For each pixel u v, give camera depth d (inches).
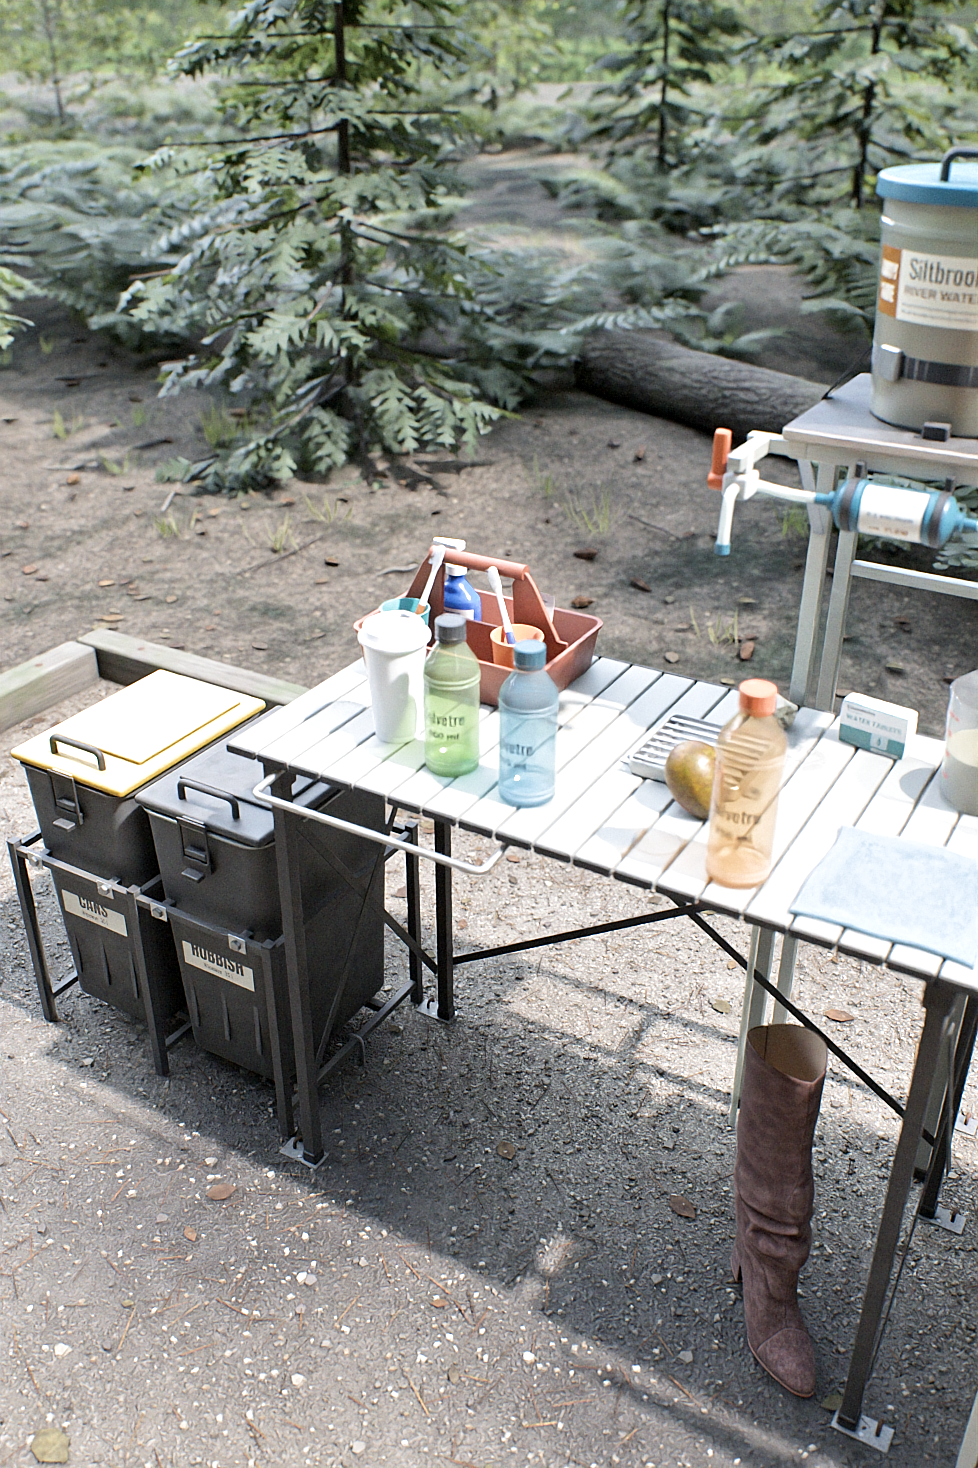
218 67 188.11
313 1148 83.87
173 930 86.04
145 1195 82.46
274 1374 71.55
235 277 194.14
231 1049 88.73
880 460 60.11
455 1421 69.20
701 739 69.15
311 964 86.17
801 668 72.62
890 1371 71.72
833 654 77.63
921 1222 80.55
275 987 80.53
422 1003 98.24
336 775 66.26
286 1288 76.43
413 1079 91.40
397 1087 90.72
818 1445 68.02
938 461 58.59
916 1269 77.54
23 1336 73.68
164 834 81.46
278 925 81.35
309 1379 71.34
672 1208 81.51
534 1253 78.57
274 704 133.53
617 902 109.56
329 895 84.39
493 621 80.10
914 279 58.00
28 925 92.40
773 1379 71.26
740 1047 82.51
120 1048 94.17
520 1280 76.88
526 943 90.28
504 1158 85.09
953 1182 83.30
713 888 57.68
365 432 209.61
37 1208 81.57
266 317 200.52
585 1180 83.35
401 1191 82.71
